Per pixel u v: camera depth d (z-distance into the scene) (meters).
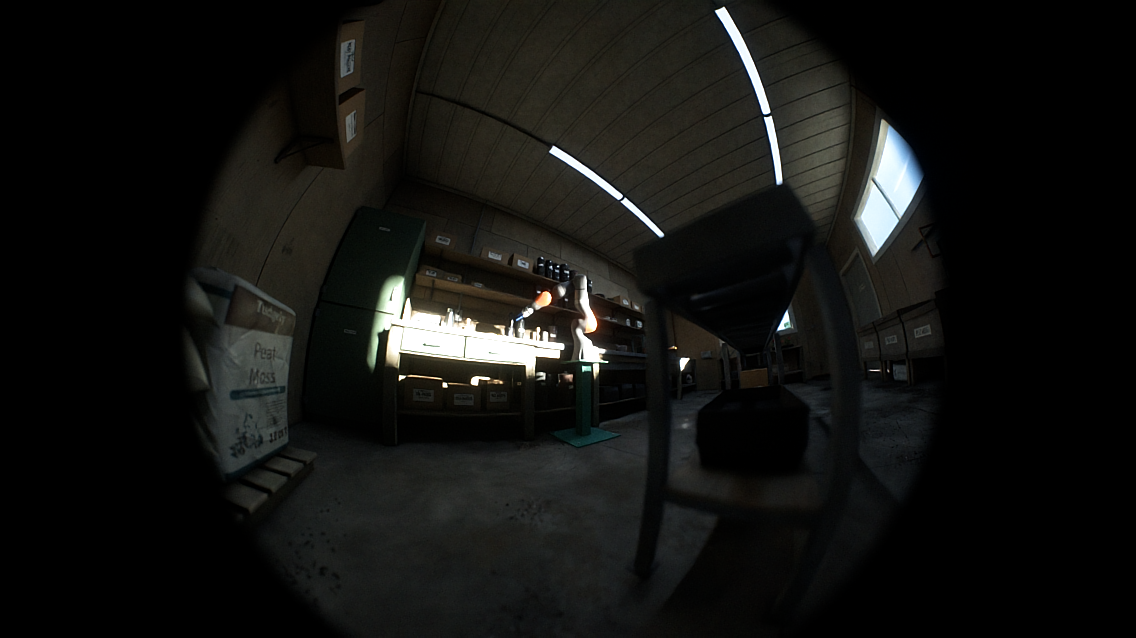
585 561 0.314
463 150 1.607
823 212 1.377
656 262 0.376
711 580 0.154
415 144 1.334
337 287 0.907
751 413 0.301
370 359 1.036
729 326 0.796
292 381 0.509
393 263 1.241
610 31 0.463
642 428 1.743
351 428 0.843
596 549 0.360
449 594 0.144
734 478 0.259
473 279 2.196
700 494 0.248
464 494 0.601
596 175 2.053
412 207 1.776
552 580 0.245
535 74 0.886
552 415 2.494
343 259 0.944
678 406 2.725
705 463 0.359
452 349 1.246
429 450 0.958
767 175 1.410
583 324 1.818
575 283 1.793
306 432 0.478
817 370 2.152
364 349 1.016
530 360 1.635
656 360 0.399
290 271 0.443
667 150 1.605
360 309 1.031
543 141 1.640
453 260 2.025
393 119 0.779
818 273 0.153
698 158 1.594
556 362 2.630
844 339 0.114
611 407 3.205
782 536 0.161
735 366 3.870
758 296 0.482
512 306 2.463
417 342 1.100
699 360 4.712
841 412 0.099
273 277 0.314
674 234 0.344
